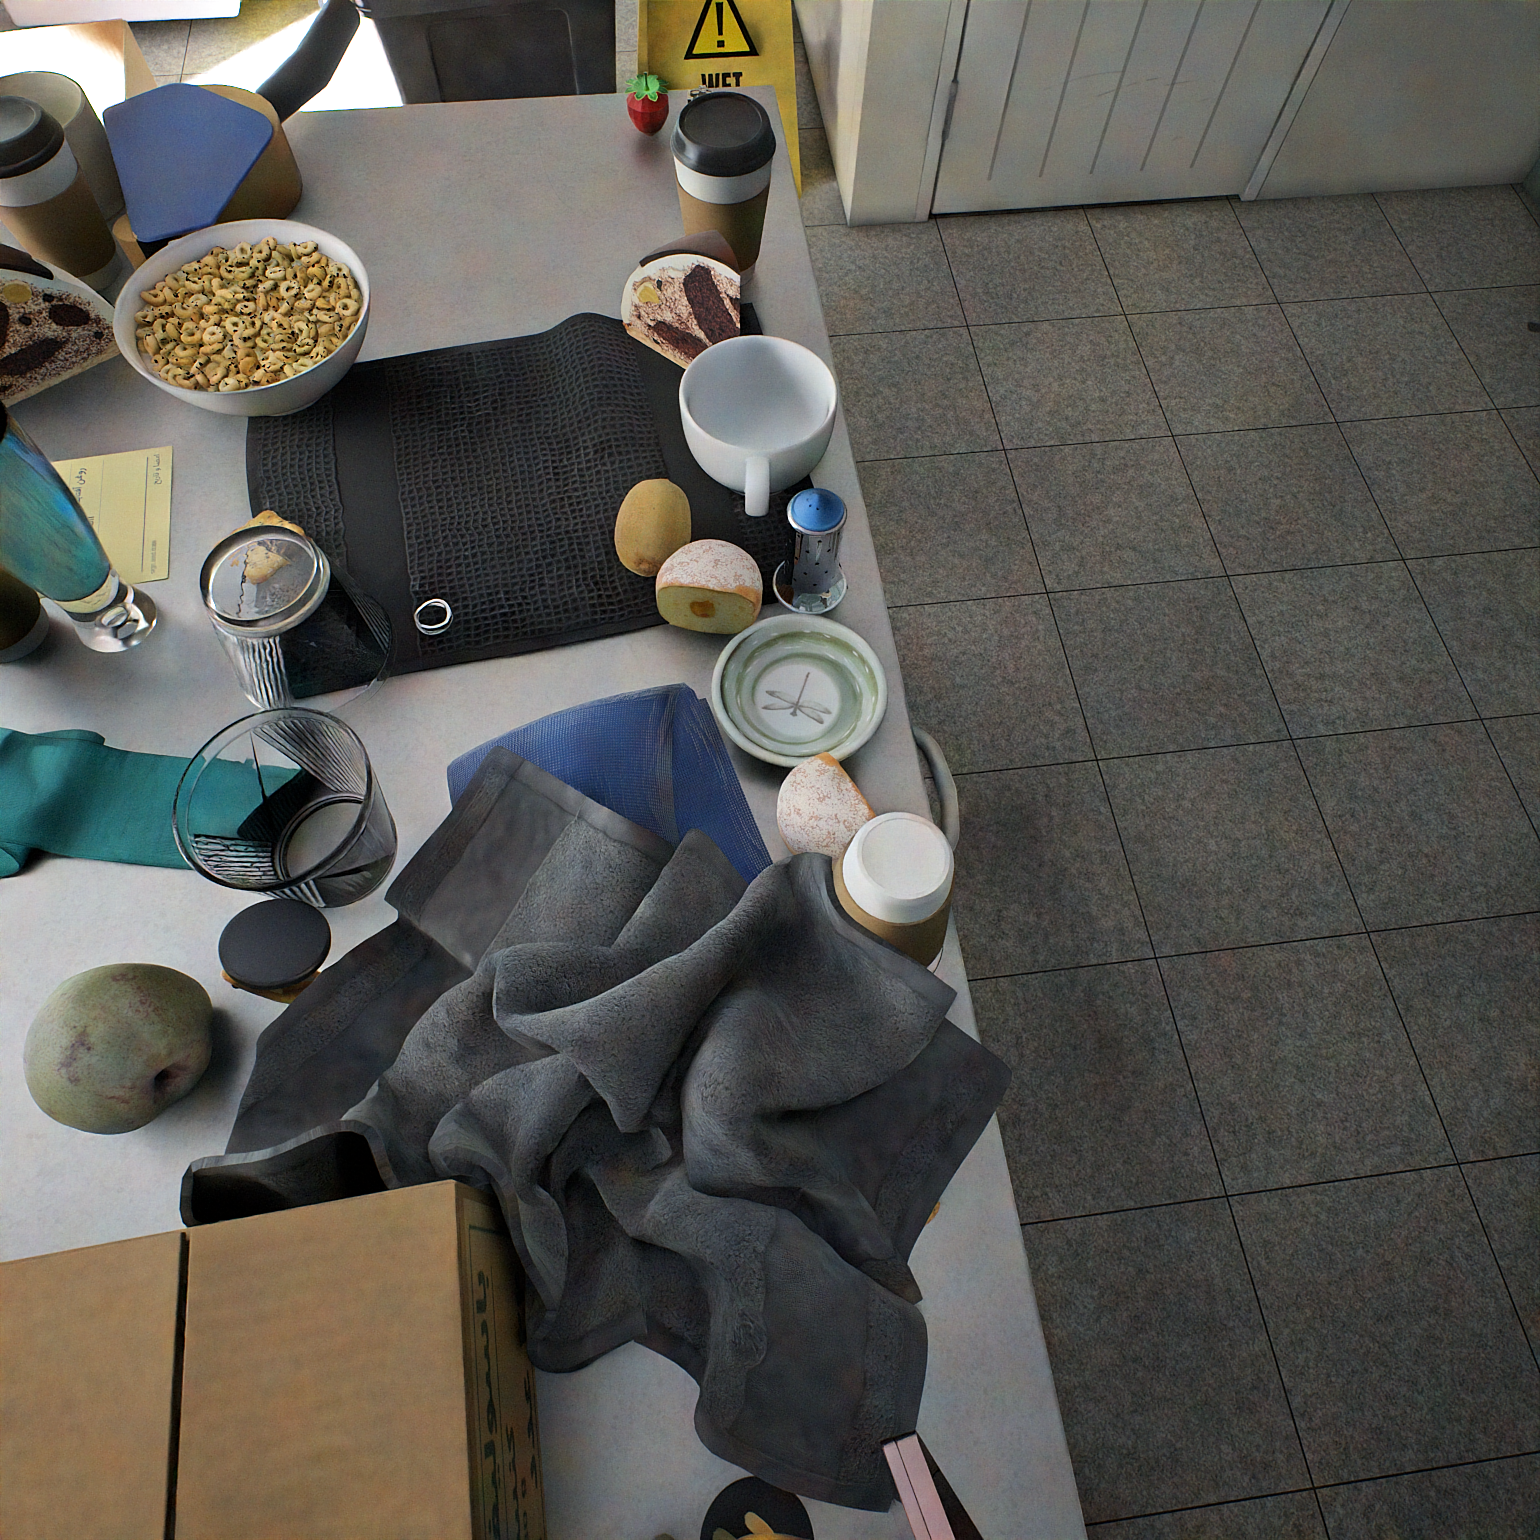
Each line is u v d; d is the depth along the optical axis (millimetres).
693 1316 450
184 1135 485
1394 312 1972
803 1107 427
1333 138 2004
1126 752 1547
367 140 803
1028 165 1975
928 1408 444
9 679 589
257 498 646
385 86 2207
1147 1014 1377
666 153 804
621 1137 459
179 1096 472
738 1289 405
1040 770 1531
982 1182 484
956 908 1435
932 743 669
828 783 523
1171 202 2097
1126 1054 1353
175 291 645
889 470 1775
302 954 465
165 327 636
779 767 575
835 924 458
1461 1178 1295
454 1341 337
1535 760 1556
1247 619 1657
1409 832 1500
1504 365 1917
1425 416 1857
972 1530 375
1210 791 1522
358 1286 340
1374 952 1421
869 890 432
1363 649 1636
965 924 1425
